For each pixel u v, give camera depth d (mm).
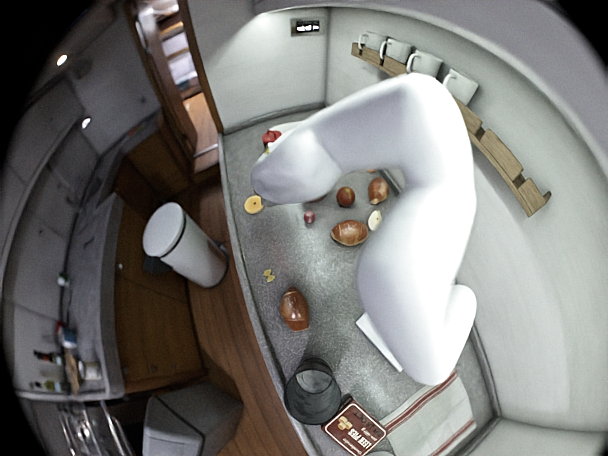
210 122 2055
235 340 1300
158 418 461
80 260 511
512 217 282
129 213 796
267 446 1001
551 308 207
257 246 584
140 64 556
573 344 133
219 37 373
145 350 653
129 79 587
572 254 145
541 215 206
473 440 342
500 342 377
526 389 261
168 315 991
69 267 481
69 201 494
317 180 189
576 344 124
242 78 596
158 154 1218
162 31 1124
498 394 376
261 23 392
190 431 530
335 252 586
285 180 195
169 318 990
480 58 167
